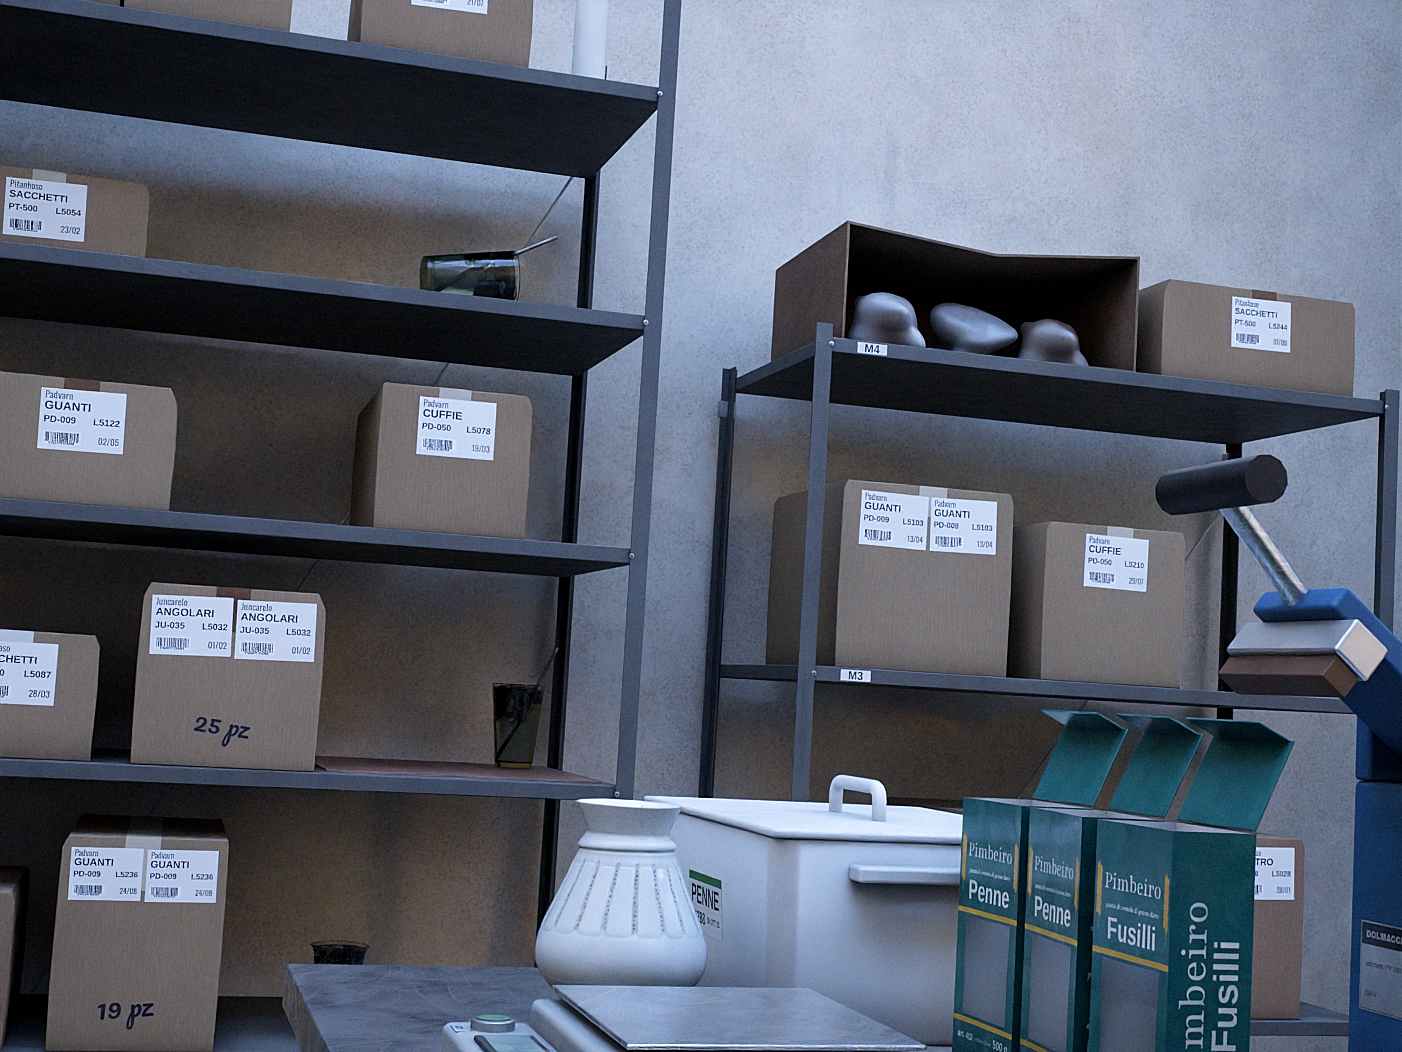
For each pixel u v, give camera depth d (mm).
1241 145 3870
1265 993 3161
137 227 2881
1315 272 3900
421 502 2812
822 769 3527
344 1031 1418
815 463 2975
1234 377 3227
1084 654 3107
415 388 2820
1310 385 3270
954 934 1499
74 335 3198
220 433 3256
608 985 1385
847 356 3032
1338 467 3886
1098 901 1242
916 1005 1490
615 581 3437
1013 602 3198
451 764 3172
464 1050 1202
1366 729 1094
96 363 3206
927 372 3135
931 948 1493
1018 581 3187
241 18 2785
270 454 3278
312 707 2744
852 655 3009
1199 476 1024
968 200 3687
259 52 2818
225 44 2790
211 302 2891
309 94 3009
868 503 3033
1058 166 3748
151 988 2665
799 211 3586
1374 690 1041
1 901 2609
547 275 3438
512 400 2859
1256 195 3872
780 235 3572
